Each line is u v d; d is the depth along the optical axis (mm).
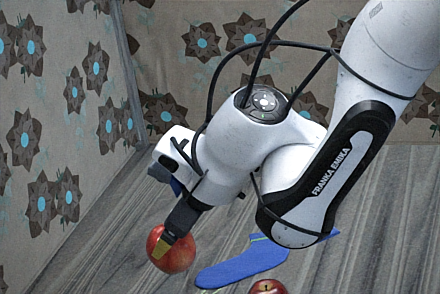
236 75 2237
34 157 1922
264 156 1262
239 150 1237
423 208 1936
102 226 2072
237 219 2013
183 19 2211
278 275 1809
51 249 1986
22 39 1875
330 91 2182
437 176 2040
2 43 1807
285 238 1221
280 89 2219
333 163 1149
